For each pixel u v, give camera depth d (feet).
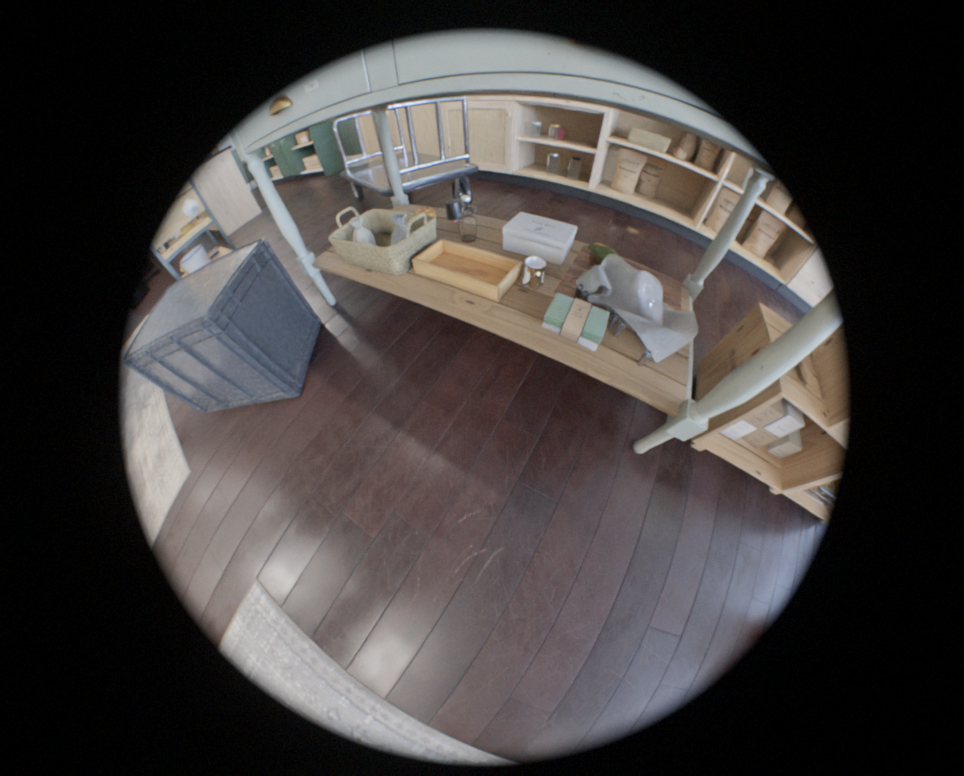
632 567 1.695
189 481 1.979
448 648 1.448
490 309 2.063
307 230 4.881
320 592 1.608
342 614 1.535
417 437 2.303
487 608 1.606
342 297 3.372
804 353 0.654
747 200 1.255
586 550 1.795
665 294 2.212
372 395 2.532
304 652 1.311
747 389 0.985
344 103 0.770
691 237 4.421
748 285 3.759
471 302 2.111
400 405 2.470
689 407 1.450
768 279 3.797
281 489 2.029
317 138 6.654
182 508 1.807
